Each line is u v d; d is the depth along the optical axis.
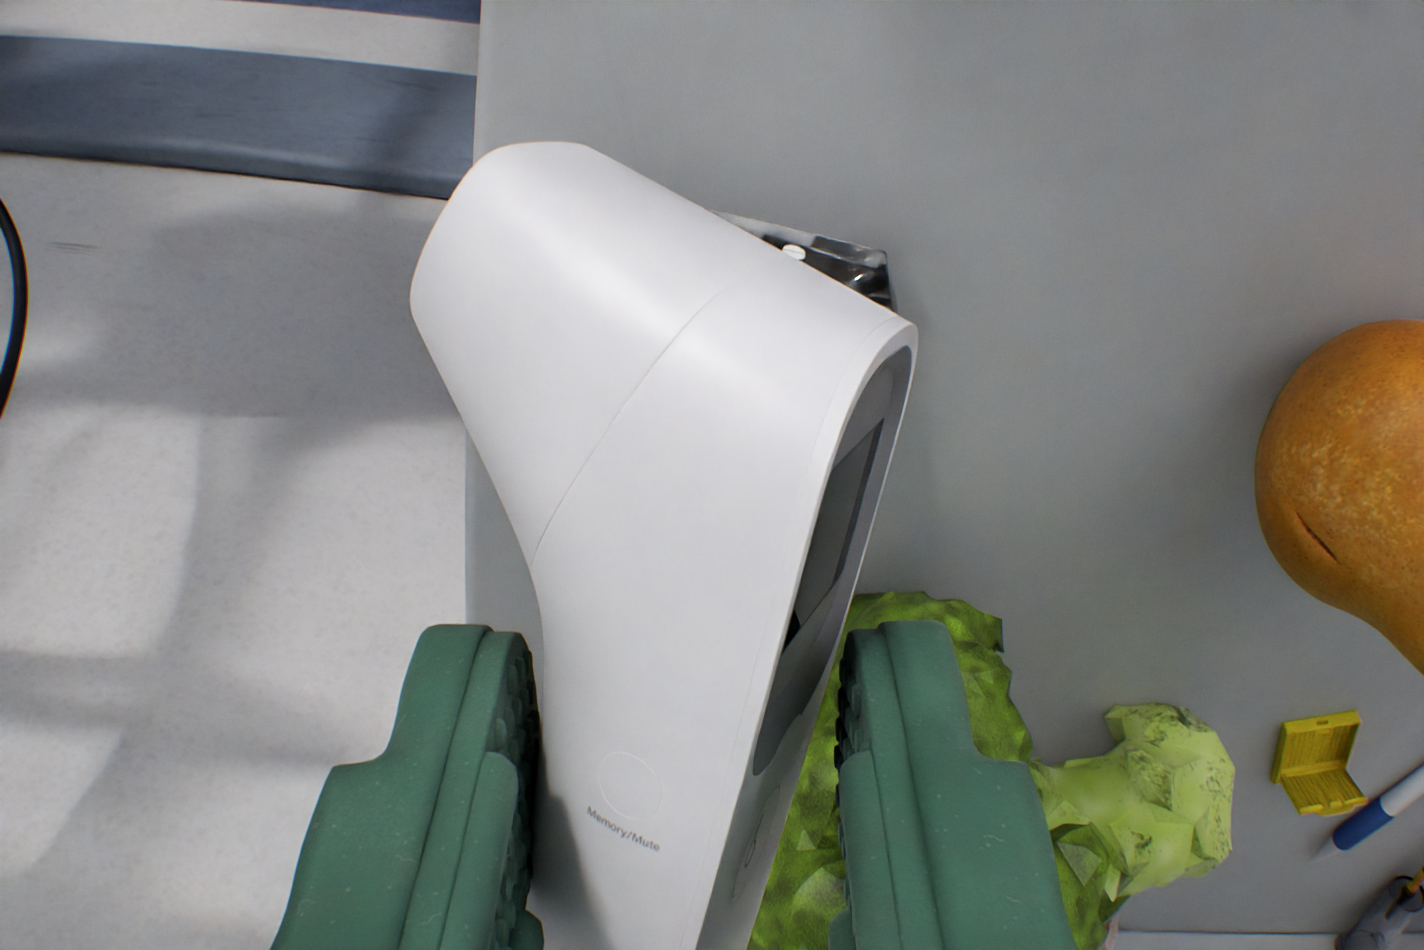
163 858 0.475
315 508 0.627
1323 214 0.244
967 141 0.239
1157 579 0.335
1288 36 0.215
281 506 0.624
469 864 0.094
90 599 0.559
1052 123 0.235
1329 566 0.243
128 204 0.785
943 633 0.122
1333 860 0.465
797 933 0.270
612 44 0.227
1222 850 0.345
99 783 0.492
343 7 1.033
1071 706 0.382
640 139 0.243
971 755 0.104
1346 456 0.232
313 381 0.693
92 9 0.985
